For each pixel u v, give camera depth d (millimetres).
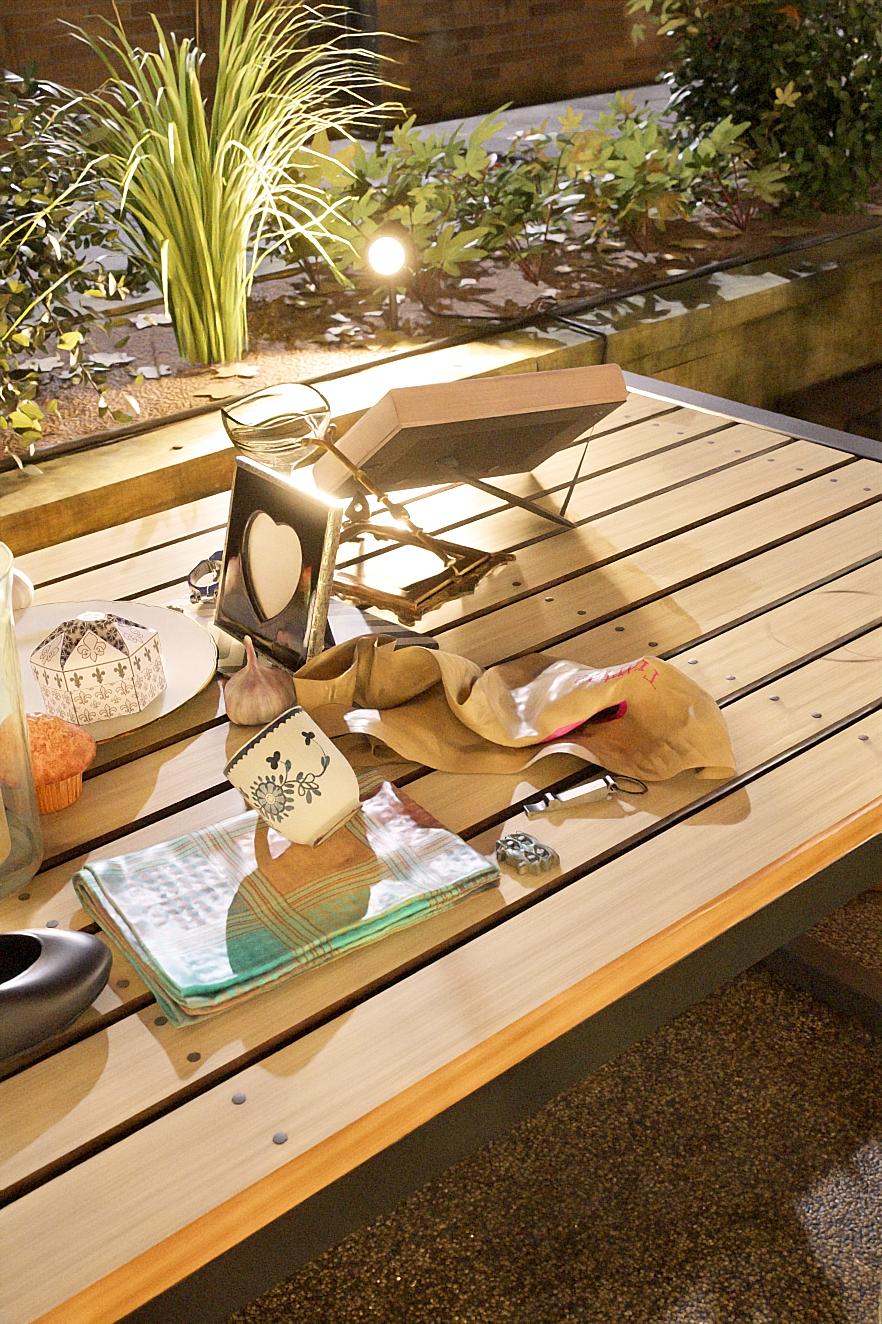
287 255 2698
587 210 2860
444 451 1503
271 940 951
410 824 1058
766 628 1329
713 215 3262
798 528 1516
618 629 1337
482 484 1509
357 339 2521
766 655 1285
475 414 1427
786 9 3032
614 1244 1690
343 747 1174
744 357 2730
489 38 8843
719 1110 1861
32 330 2220
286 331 2596
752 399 2784
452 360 2368
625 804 1094
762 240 3041
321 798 1003
